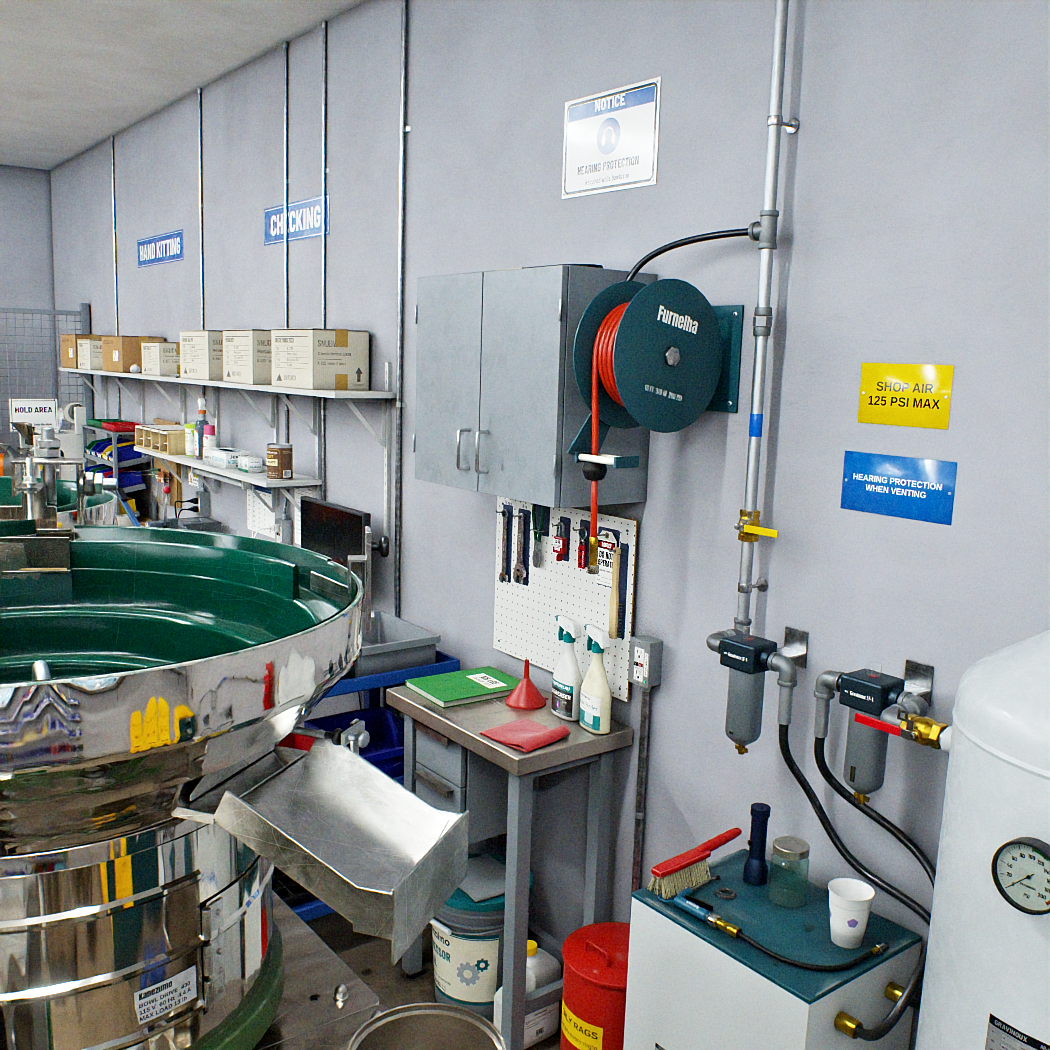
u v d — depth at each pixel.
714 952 1.986
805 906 2.128
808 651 2.229
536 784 2.907
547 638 2.931
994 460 1.863
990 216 1.832
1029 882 1.285
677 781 2.581
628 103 2.533
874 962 1.929
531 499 2.480
